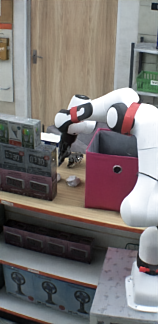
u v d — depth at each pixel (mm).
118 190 1721
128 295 1334
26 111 4366
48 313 2087
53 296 2083
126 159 1661
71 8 3942
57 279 2033
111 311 1267
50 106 4358
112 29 3910
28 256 2003
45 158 1743
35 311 2091
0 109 4445
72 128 1688
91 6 3885
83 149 2834
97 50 4019
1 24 4079
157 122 1311
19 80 4264
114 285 1391
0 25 4085
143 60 3843
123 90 1464
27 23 4059
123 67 3927
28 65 4233
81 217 1711
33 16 4070
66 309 2093
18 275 2102
